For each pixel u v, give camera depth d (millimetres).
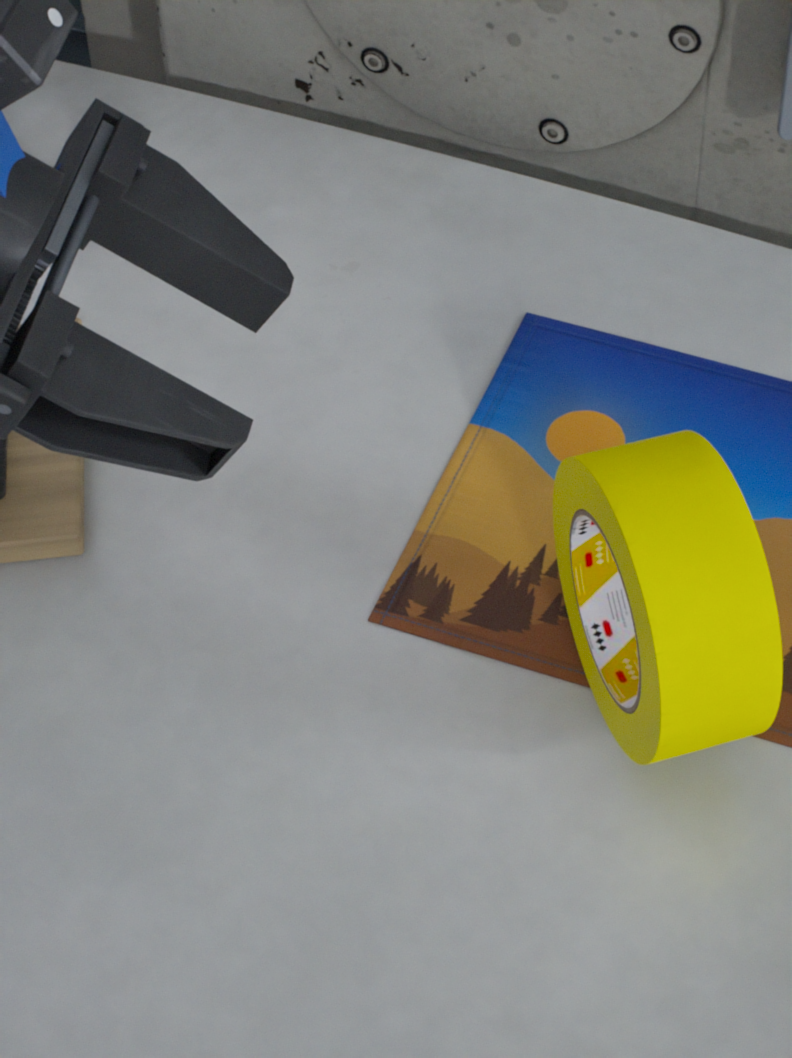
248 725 774
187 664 795
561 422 876
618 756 759
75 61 1494
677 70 954
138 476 864
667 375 894
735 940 703
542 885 722
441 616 806
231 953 707
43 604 818
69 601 819
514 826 740
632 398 885
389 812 746
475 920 713
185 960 705
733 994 688
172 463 640
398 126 1076
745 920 708
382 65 1036
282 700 782
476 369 902
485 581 818
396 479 858
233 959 705
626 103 985
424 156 1007
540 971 698
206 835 741
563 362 901
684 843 732
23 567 832
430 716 775
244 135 1024
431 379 898
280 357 911
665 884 720
